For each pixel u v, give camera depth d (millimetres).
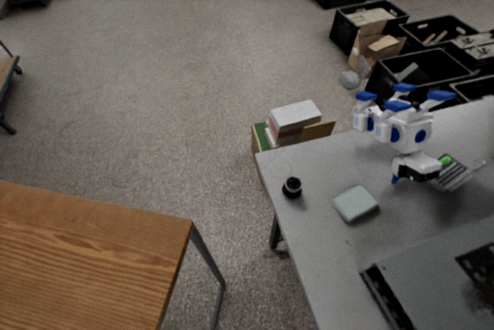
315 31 2967
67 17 3446
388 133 607
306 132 1434
